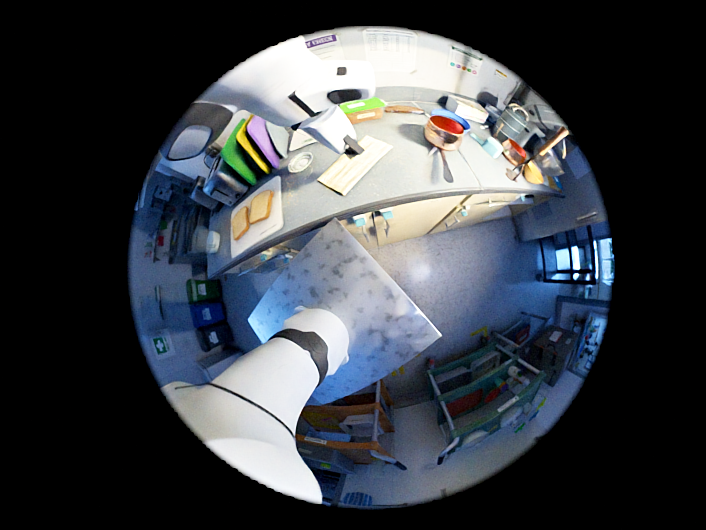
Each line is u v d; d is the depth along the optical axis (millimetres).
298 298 323
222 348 1297
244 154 276
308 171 373
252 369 87
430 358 1171
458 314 1166
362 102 295
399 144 349
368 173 354
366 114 325
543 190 276
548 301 983
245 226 361
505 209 1019
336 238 319
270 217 366
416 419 791
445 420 607
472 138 325
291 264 328
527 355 592
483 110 240
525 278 1079
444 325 1176
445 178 300
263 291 1358
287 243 502
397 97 331
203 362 691
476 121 321
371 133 360
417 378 1171
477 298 1152
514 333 927
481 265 1160
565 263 910
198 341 809
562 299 786
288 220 370
